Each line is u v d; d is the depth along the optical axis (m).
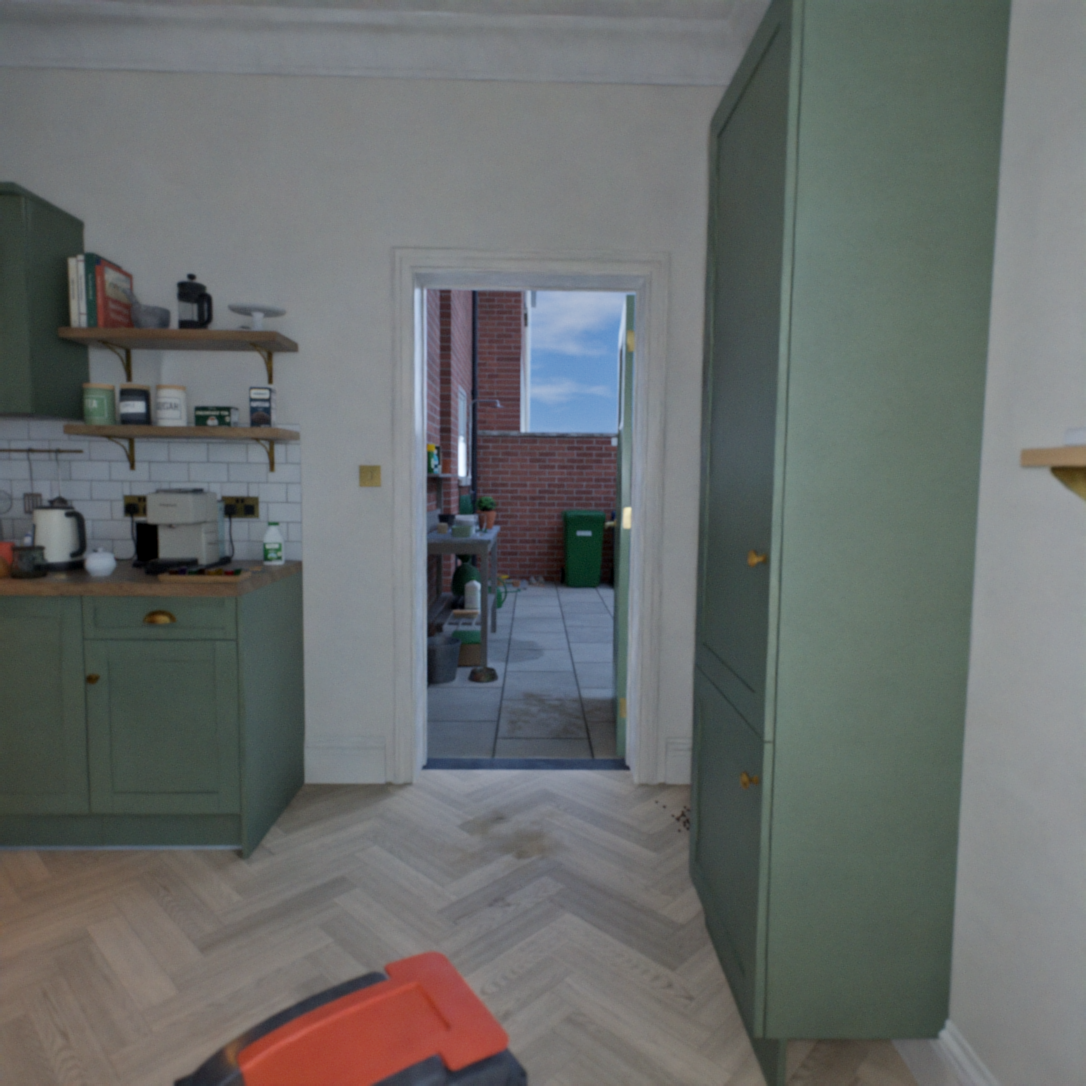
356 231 2.780
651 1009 1.710
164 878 2.239
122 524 2.845
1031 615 1.208
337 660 2.916
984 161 1.300
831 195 1.299
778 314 1.326
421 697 3.076
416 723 2.948
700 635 1.908
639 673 2.933
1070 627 1.121
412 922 2.030
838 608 1.361
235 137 2.743
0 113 2.718
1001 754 1.282
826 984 1.423
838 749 1.384
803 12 1.276
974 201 1.305
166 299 2.786
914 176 1.299
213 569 2.296
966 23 1.280
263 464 2.837
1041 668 1.184
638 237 2.805
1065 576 1.133
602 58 2.710
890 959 1.421
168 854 2.380
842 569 1.355
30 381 2.471
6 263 2.438
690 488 2.890
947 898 1.413
